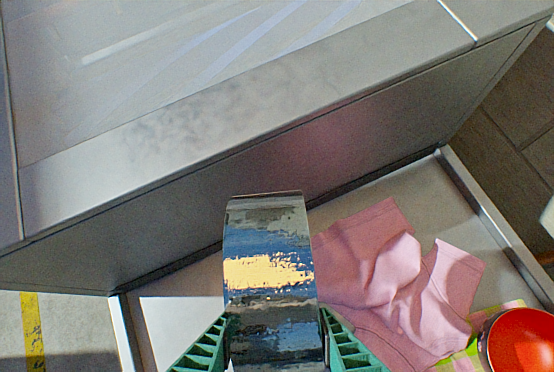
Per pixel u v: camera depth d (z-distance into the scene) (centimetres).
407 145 45.2
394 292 42.5
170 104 29.3
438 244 48.8
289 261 16.9
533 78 49.3
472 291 45.9
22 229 26.4
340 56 29.1
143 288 51.7
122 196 26.5
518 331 42.5
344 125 31.8
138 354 47.7
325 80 28.3
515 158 58.9
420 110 36.3
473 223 49.6
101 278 41.3
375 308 45.3
